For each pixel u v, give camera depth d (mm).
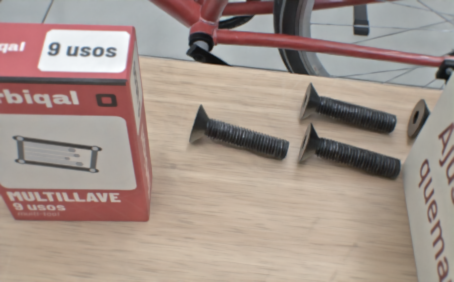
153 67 354
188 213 292
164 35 1259
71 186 258
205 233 286
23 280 266
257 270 275
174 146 318
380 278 276
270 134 326
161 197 297
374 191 306
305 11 814
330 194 303
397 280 276
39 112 213
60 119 217
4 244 277
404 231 292
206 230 287
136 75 224
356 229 291
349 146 305
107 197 267
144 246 280
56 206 273
